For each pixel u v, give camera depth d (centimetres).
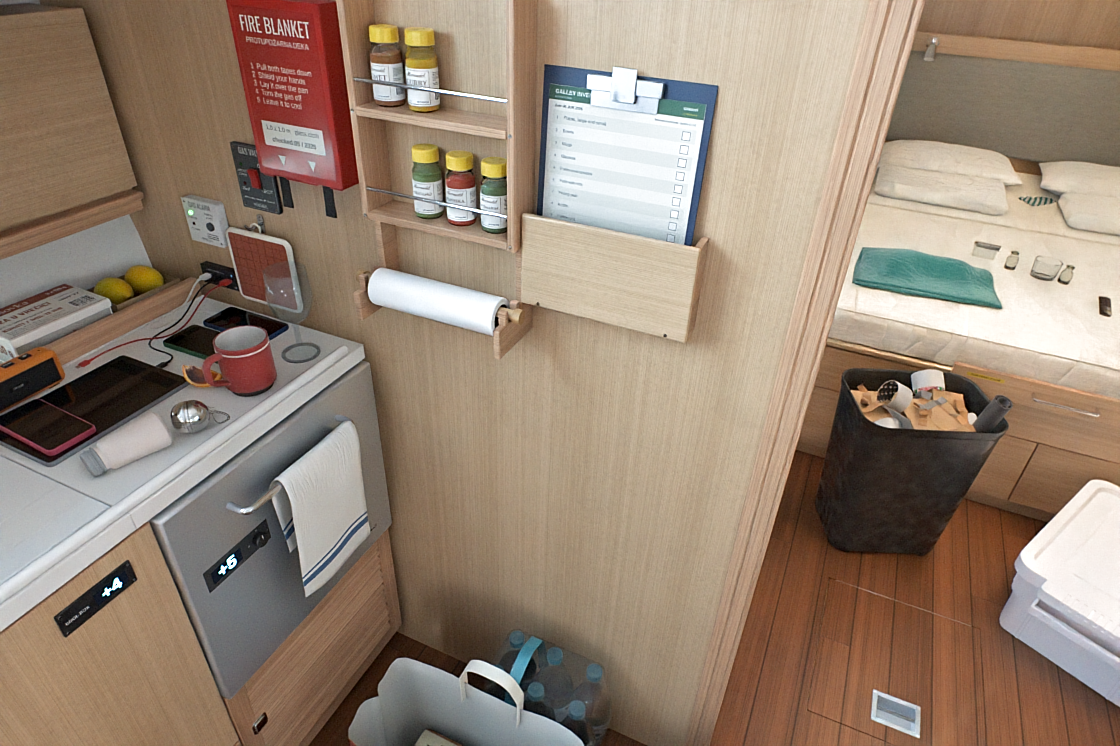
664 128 87.5
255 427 108.8
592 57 87.7
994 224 284.4
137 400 110.8
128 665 98.2
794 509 225.6
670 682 144.5
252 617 118.3
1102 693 173.6
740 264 93.1
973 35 342.0
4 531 88.3
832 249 85.9
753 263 92.3
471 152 101.8
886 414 193.7
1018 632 185.8
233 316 133.6
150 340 126.6
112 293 131.6
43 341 118.3
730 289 95.5
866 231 269.8
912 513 199.4
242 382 111.5
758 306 95.0
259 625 120.5
